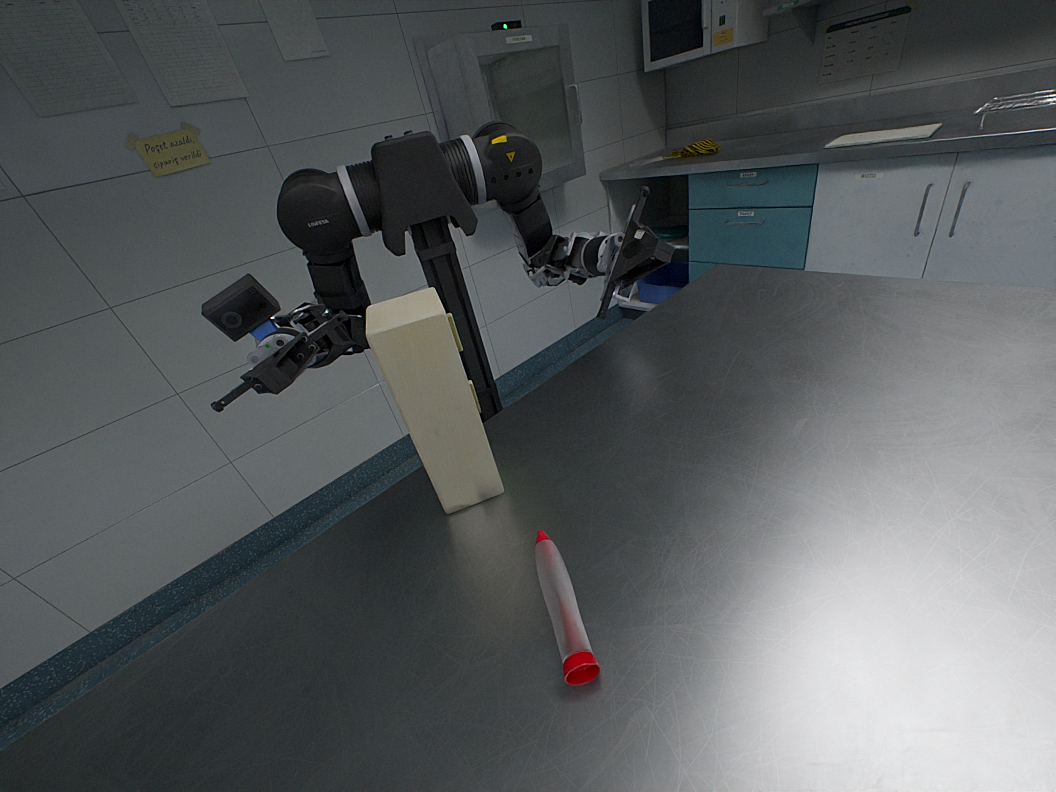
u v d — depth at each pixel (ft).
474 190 2.218
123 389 4.273
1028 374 1.456
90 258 3.872
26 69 3.354
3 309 3.622
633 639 1.009
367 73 4.899
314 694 1.055
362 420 6.057
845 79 6.392
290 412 5.385
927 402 1.445
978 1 5.211
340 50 4.669
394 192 2.070
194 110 4.047
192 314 4.466
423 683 1.024
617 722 0.882
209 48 3.991
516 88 6.645
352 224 2.117
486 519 1.414
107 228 3.889
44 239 3.662
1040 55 5.086
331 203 2.024
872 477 1.244
